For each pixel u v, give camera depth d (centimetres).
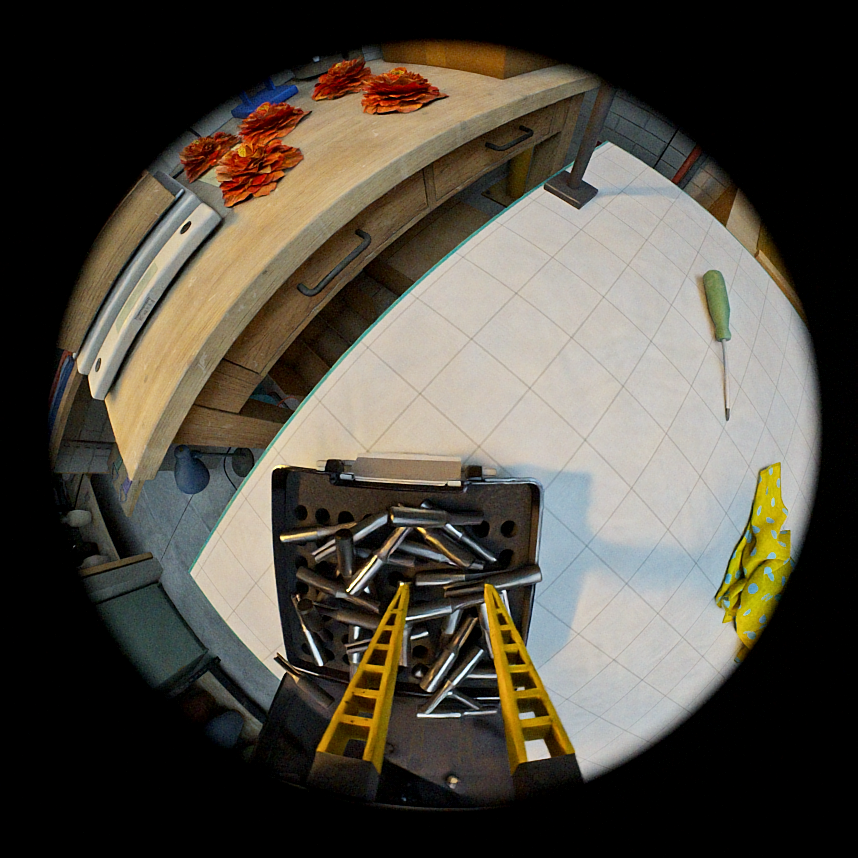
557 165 50.0
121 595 85.2
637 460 23.1
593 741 18.8
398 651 10.1
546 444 24.2
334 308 91.2
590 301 25.2
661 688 18.9
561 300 25.5
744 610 16.5
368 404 26.1
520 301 25.9
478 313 26.1
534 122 31.9
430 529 17.8
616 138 64.6
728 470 21.5
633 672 19.9
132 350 22.4
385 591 18.7
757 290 22.9
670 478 22.4
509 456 24.4
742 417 21.9
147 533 118.4
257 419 41.3
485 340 25.7
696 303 23.9
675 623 20.2
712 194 54.1
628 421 23.6
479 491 19.4
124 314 19.7
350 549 16.6
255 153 19.5
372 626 16.1
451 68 24.1
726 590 19.2
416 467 22.3
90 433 46.5
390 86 19.9
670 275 24.6
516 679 8.1
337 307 92.1
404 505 19.3
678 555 21.3
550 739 5.3
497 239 26.9
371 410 26.0
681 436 22.7
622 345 24.4
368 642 16.6
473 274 26.6
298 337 84.6
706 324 23.5
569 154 86.8
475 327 26.0
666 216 25.5
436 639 17.7
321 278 32.4
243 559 25.6
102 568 78.7
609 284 25.2
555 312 25.4
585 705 20.0
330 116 24.2
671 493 22.2
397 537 17.4
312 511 20.2
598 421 23.9
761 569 16.5
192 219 20.1
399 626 11.0
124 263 18.1
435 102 22.6
